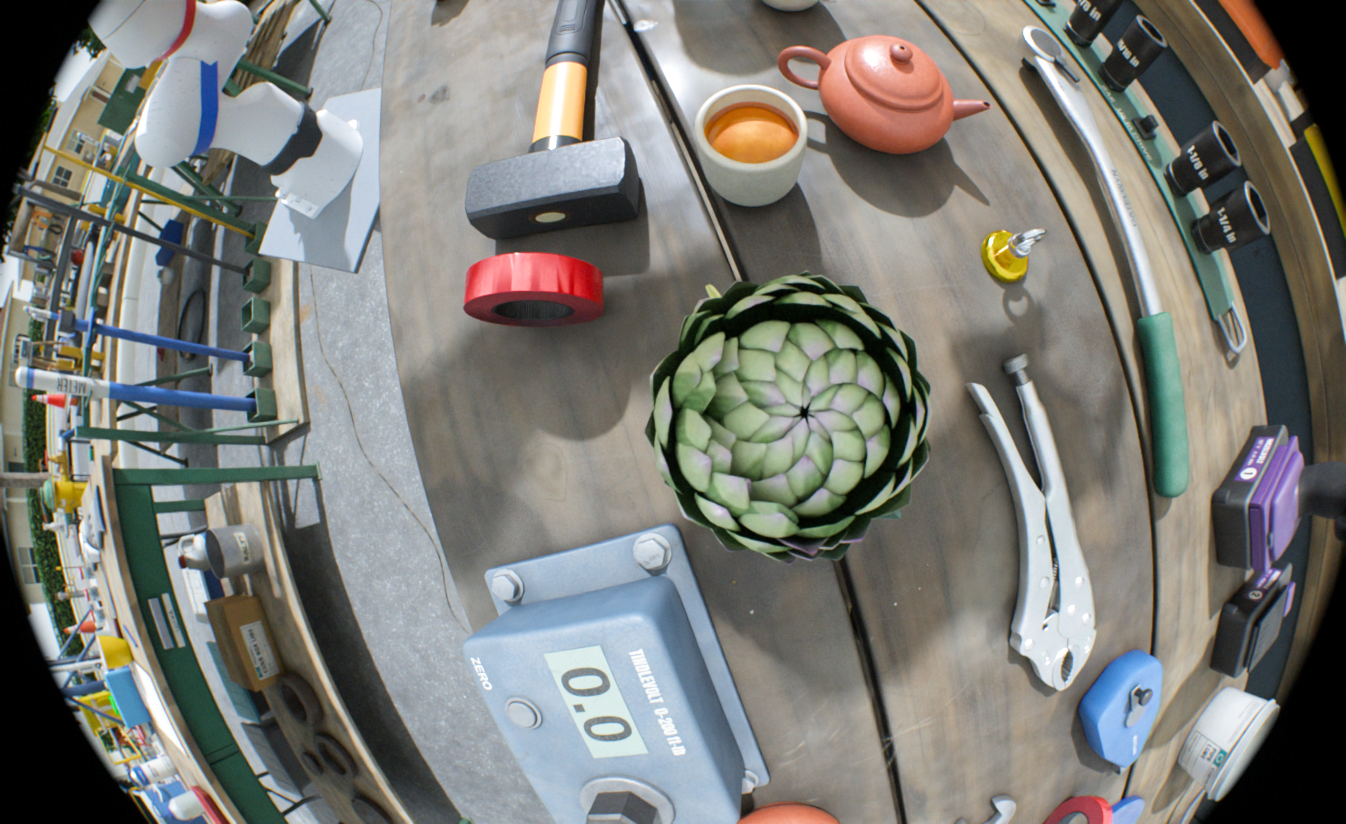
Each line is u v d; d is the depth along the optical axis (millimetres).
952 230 250
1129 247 206
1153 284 197
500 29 324
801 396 130
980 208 248
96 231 728
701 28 291
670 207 278
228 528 889
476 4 337
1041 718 200
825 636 238
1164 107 258
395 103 333
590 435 271
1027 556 210
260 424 1096
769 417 129
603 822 150
